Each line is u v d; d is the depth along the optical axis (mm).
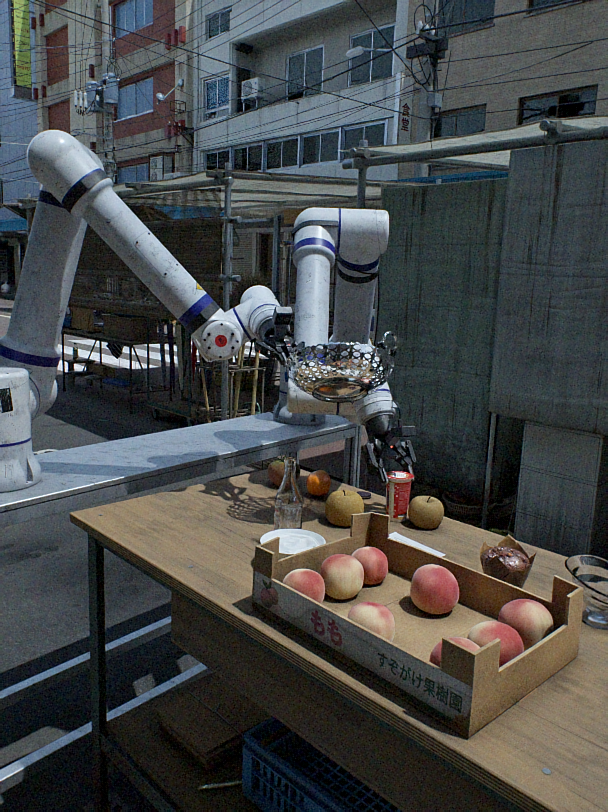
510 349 3250
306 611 1062
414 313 3836
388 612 1034
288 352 1647
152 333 6451
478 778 817
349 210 2048
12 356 1749
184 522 1563
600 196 2885
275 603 1120
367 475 4231
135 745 1620
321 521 1603
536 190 3093
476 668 843
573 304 3007
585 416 3035
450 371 3699
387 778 997
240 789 1494
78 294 6723
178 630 1387
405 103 16330
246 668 1227
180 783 1505
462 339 3630
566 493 3253
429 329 3777
